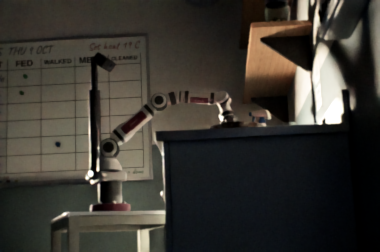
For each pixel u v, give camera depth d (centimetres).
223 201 211.3
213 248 208.7
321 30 204.4
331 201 209.8
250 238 208.8
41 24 429.3
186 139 214.2
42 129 414.7
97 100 327.2
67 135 413.3
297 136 214.3
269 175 212.3
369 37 181.7
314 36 278.7
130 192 406.0
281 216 209.6
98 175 308.1
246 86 369.9
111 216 287.9
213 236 209.4
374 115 180.5
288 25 279.9
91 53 422.8
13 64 423.7
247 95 389.2
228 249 208.4
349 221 208.4
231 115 314.6
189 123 412.6
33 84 420.6
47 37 427.5
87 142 411.9
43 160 411.0
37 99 418.6
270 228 209.1
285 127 213.4
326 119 246.0
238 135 213.6
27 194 408.6
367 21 183.1
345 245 207.1
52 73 421.4
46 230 403.9
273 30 284.4
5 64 423.9
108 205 302.8
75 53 423.3
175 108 414.8
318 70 271.8
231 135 213.7
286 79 359.5
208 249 208.7
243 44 406.6
